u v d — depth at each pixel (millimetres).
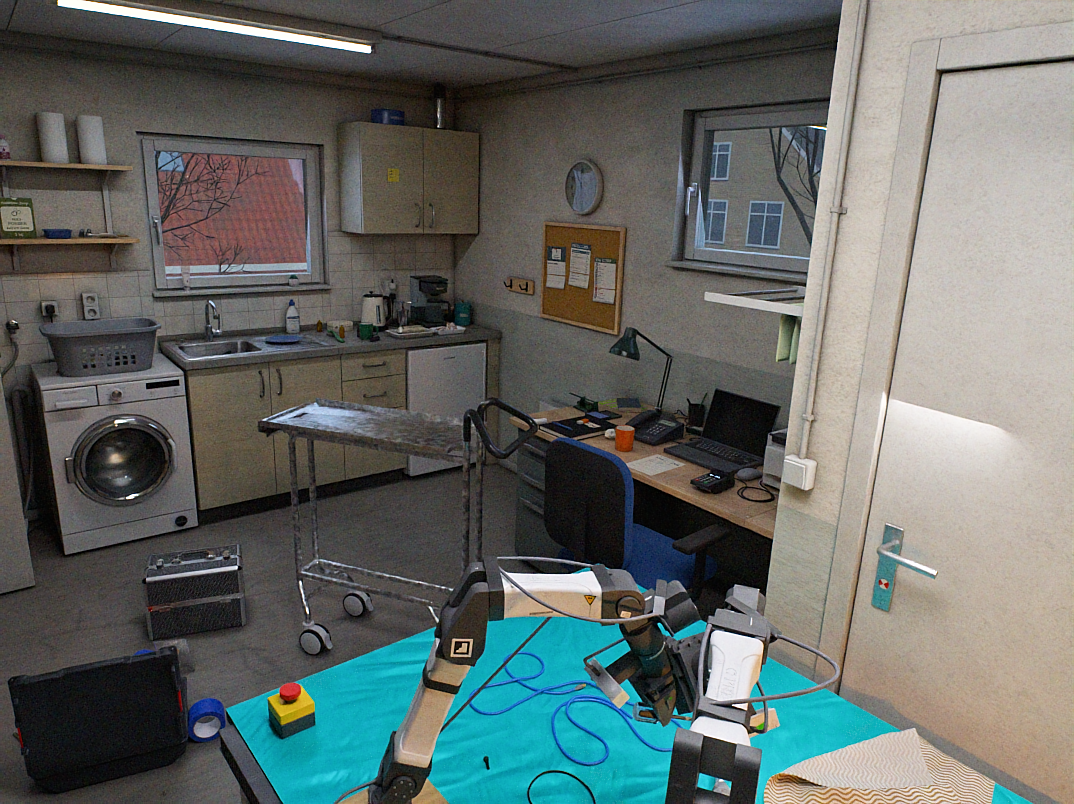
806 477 1662
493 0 2565
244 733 1412
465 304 4863
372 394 4288
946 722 1525
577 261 4030
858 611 1653
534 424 2659
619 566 2378
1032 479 1337
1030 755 1401
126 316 3923
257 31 2860
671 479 2752
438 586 2846
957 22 1322
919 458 1497
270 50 3641
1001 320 1343
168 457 3638
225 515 3992
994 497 1393
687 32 2936
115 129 3705
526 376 4578
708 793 790
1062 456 1294
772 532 2343
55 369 3575
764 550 3306
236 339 4174
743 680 868
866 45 1457
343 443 2684
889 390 1533
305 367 4002
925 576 1520
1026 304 1307
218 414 3776
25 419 3757
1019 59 1247
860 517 1597
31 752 2040
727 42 3088
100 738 2113
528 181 4301
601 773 1347
